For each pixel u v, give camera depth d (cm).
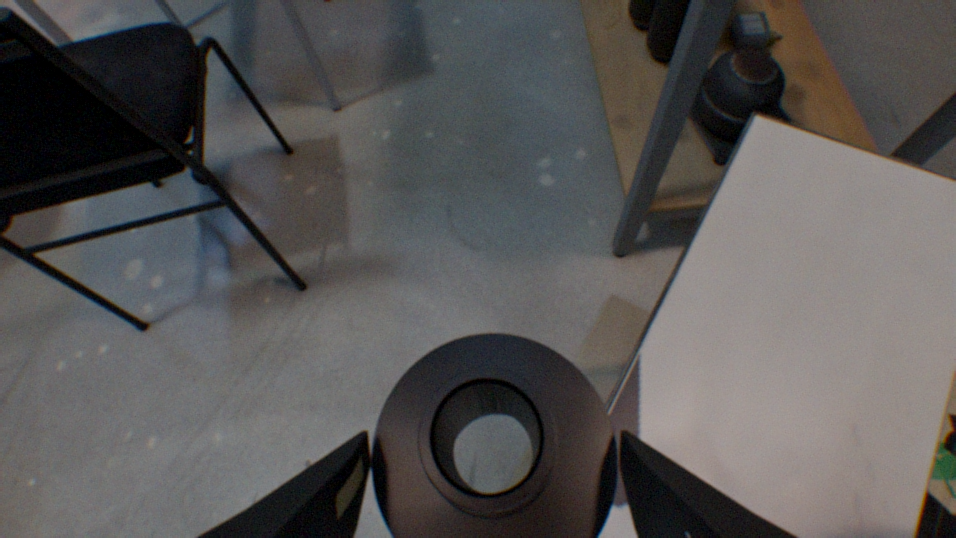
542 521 11.4
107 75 97.6
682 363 36.3
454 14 166.2
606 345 111.3
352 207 135.9
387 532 99.9
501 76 151.5
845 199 40.6
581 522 11.3
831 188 41.2
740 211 41.2
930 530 30.3
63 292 133.7
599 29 125.6
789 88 111.2
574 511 11.4
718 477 32.8
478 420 107.6
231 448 110.6
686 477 9.4
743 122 96.4
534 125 141.8
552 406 12.4
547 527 11.3
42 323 130.1
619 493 33.0
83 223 143.5
